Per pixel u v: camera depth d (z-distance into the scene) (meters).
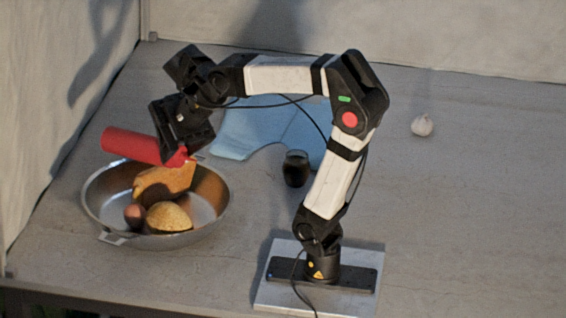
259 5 3.107
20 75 2.316
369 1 3.051
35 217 2.469
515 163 2.730
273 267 2.319
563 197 2.616
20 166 2.373
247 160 2.693
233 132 2.755
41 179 2.538
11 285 2.297
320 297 2.262
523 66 3.063
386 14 3.063
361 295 2.272
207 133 2.334
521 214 2.553
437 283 2.337
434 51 3.082
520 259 2.414
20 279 2.291
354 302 2.253
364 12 3.066
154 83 2.982
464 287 2.329
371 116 2.073
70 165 2.645
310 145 2.746
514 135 2.838
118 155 2.689
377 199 2.581
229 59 2.200
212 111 2.257
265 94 2.948
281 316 2.233
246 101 2.900
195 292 2.283
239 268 2.353
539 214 2.556
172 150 2.301
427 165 2.707
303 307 2.234
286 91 2.141
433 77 3.071
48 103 2.503
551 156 2.763
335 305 2.243
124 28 3.019
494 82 3.064
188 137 2.309
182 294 2.276
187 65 2.214
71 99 2.654
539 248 2.449
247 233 2.455
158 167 2.459
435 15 3.035
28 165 2.433
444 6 3.020
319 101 2.938
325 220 2.209
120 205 2.503
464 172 2.688
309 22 3.109
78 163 2.653
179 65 2.231
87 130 2.776
